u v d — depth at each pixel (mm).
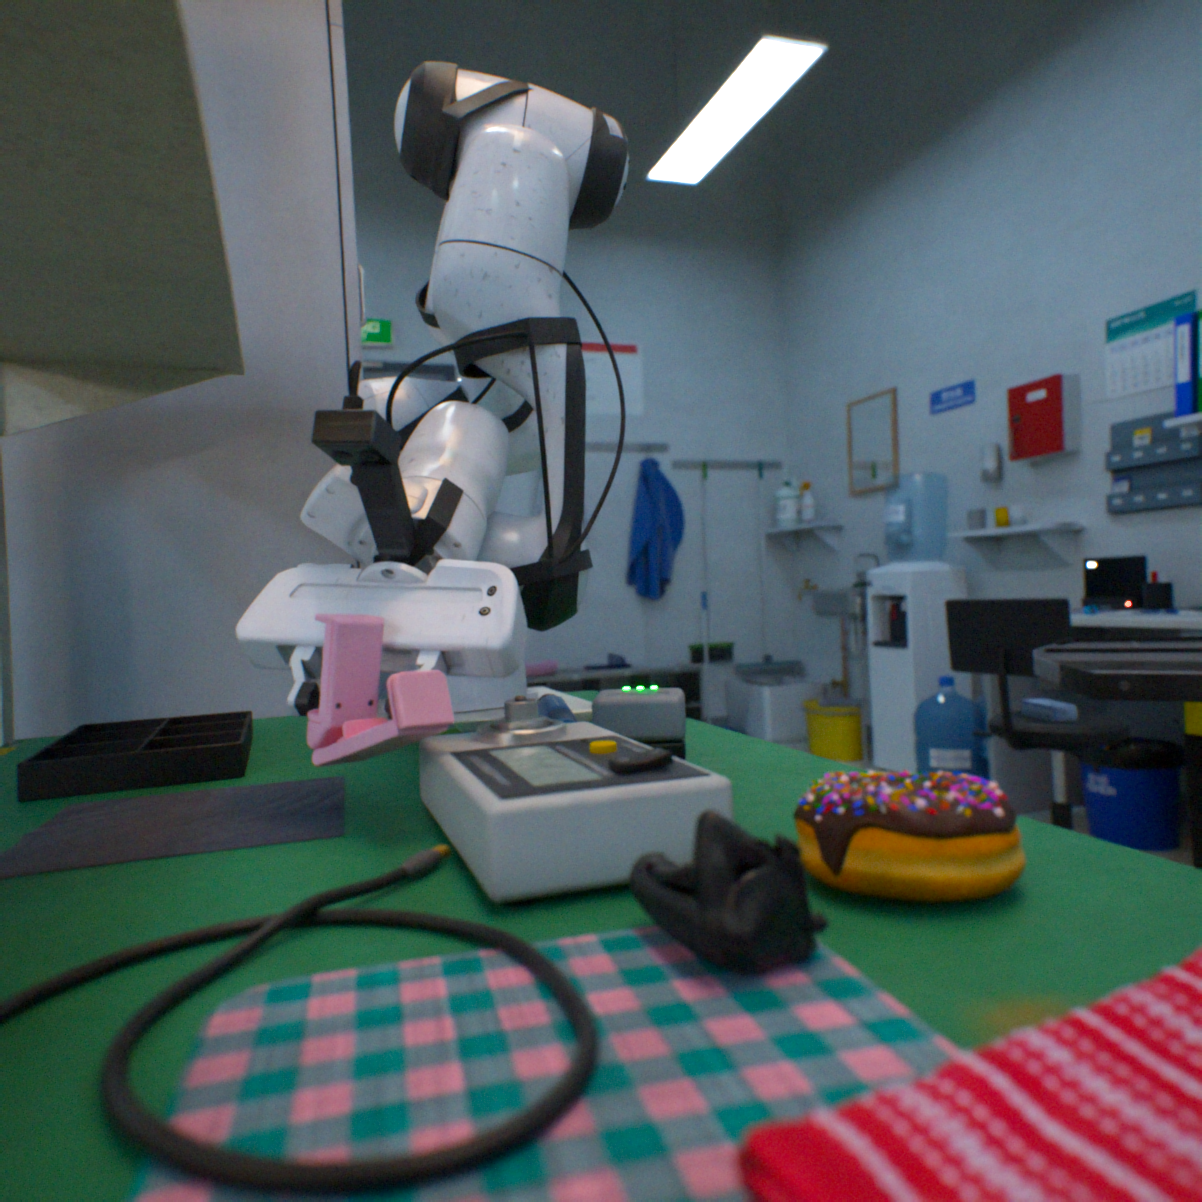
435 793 564
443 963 364
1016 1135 221
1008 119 3962
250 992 348
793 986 332
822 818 425
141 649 1197
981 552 4045
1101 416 3558
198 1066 296
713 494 5509
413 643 615
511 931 400
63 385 1064
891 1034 296
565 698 1123
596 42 5288
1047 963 351
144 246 730
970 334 4187
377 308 4873
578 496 800
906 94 4560
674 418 5429
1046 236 3781
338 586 666
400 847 540
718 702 5507
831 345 5203
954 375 4289
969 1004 320
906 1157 208
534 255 770
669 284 5425
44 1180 255
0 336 963
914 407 4556
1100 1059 251
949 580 4106
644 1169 234
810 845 436
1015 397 3818
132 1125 259
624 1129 250
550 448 794
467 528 695
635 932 388
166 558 1207
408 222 4931
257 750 918
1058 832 524
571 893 445
